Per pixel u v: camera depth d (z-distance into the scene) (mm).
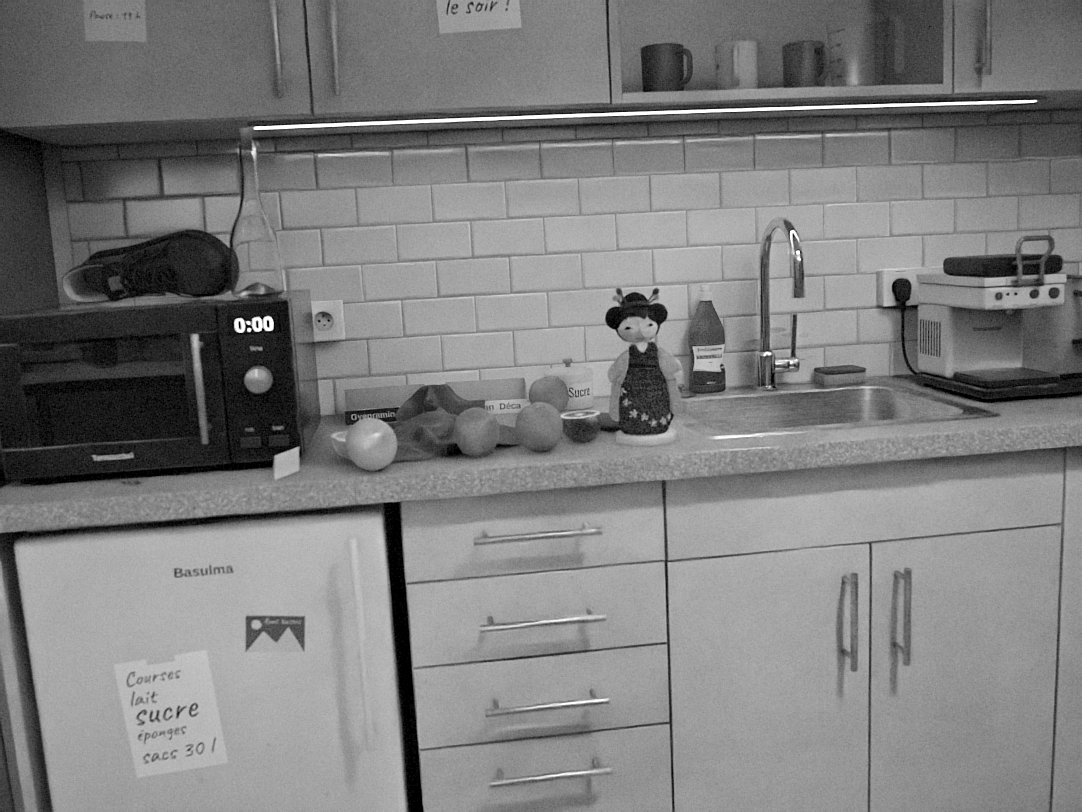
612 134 2087
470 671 1626
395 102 1729
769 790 1727
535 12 1736
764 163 2137
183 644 1542
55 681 1526
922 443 1624
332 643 1572
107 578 1513
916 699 1737
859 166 2166
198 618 1539
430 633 1608
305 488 1508
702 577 1653
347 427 1959
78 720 1539
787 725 1713
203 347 1571
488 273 2098
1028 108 2160
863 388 2115
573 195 2096
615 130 2087
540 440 1611
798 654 1696
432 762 1642
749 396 2088
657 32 2042
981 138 2189
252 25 1681
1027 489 1704
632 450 1616
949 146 2183
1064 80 1875
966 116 2178
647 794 1699
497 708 1601
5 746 1639
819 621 1691
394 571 1881
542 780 1623
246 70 1691
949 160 2188
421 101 1735
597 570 1628
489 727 1645
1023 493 1704
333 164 2026
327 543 1547
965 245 2222
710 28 2054
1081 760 1800
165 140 1958
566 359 2041
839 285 2198
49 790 1627
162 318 1557
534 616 1626
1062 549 1732
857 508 1669
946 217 2207
